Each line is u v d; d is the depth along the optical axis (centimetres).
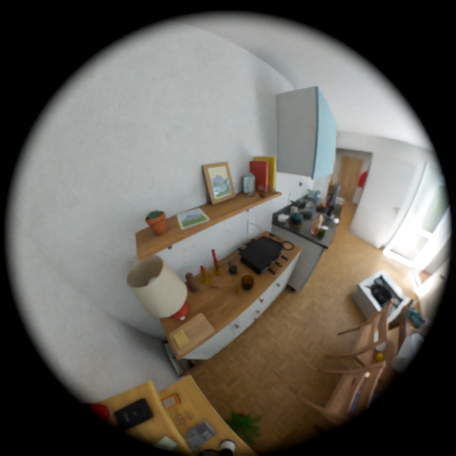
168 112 35.1
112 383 18.6
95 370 17.0
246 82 44.3
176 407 25.8
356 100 49.0
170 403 23.7
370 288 95.2
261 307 96.8
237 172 73.5
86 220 32.1
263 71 43.9
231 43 24.1
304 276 121.3
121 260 48.5
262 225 119.9
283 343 96.8
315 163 69.9
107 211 37.5
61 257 26.6
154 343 76.6
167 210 56.1
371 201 165.1
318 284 147.8
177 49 18.2
